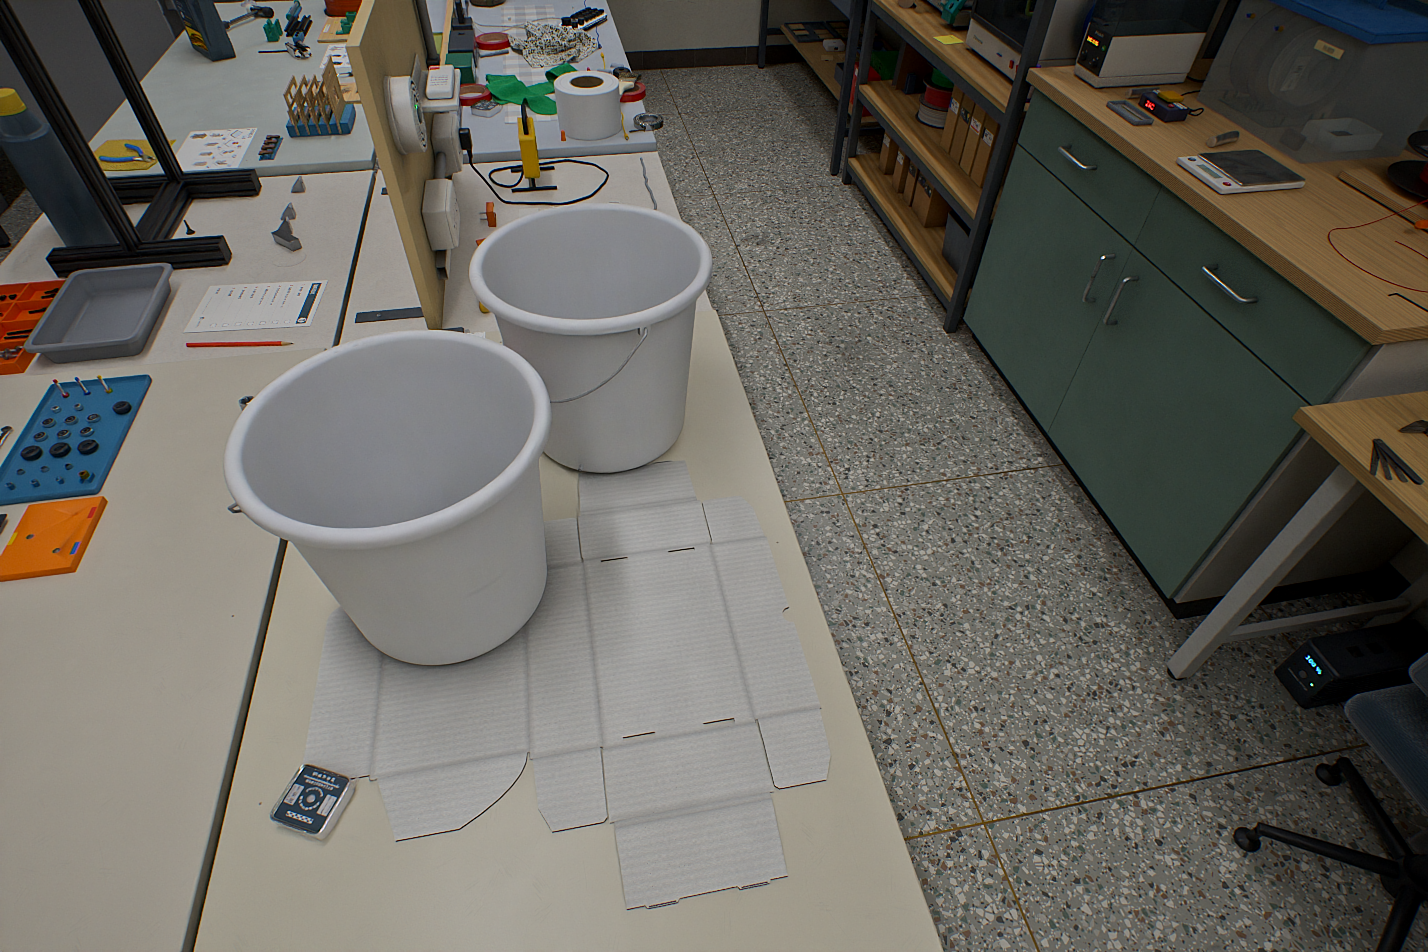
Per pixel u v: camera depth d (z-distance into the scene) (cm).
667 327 92.2
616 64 215.7
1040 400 220.1
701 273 92.8
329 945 67.8
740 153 363.8
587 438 101.2
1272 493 153.0
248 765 78.7
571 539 99.6
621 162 181.8
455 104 135.4
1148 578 193.9
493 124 190.8
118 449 109.2
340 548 64.4
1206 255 156.8
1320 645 165.4
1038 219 210.3
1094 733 165.7
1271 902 143.2
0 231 290.4
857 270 293.7
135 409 114.6
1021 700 170.7
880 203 307.0
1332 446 122.6
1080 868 146.7
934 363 254.5
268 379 121.2
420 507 97.7
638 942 68.4
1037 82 199.8
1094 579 194.2
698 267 97.0
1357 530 171.1
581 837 74.4
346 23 232.6
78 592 92.9
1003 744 163.6
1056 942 138.0
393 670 86.1
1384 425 124.6
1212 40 211.4
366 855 73.0
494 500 68.0
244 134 183.9
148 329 131.0
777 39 439.8
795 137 377.6
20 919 68.7
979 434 230.9
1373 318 124.5
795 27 422.2
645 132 189.1
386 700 83.6
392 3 127.2
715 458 110.8
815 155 363.8
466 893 70.8
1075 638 182.1
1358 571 186.4
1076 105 186.2
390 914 69.5
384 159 110.1
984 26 233.7
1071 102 187.9
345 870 72.0
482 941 68.2
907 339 263.5
